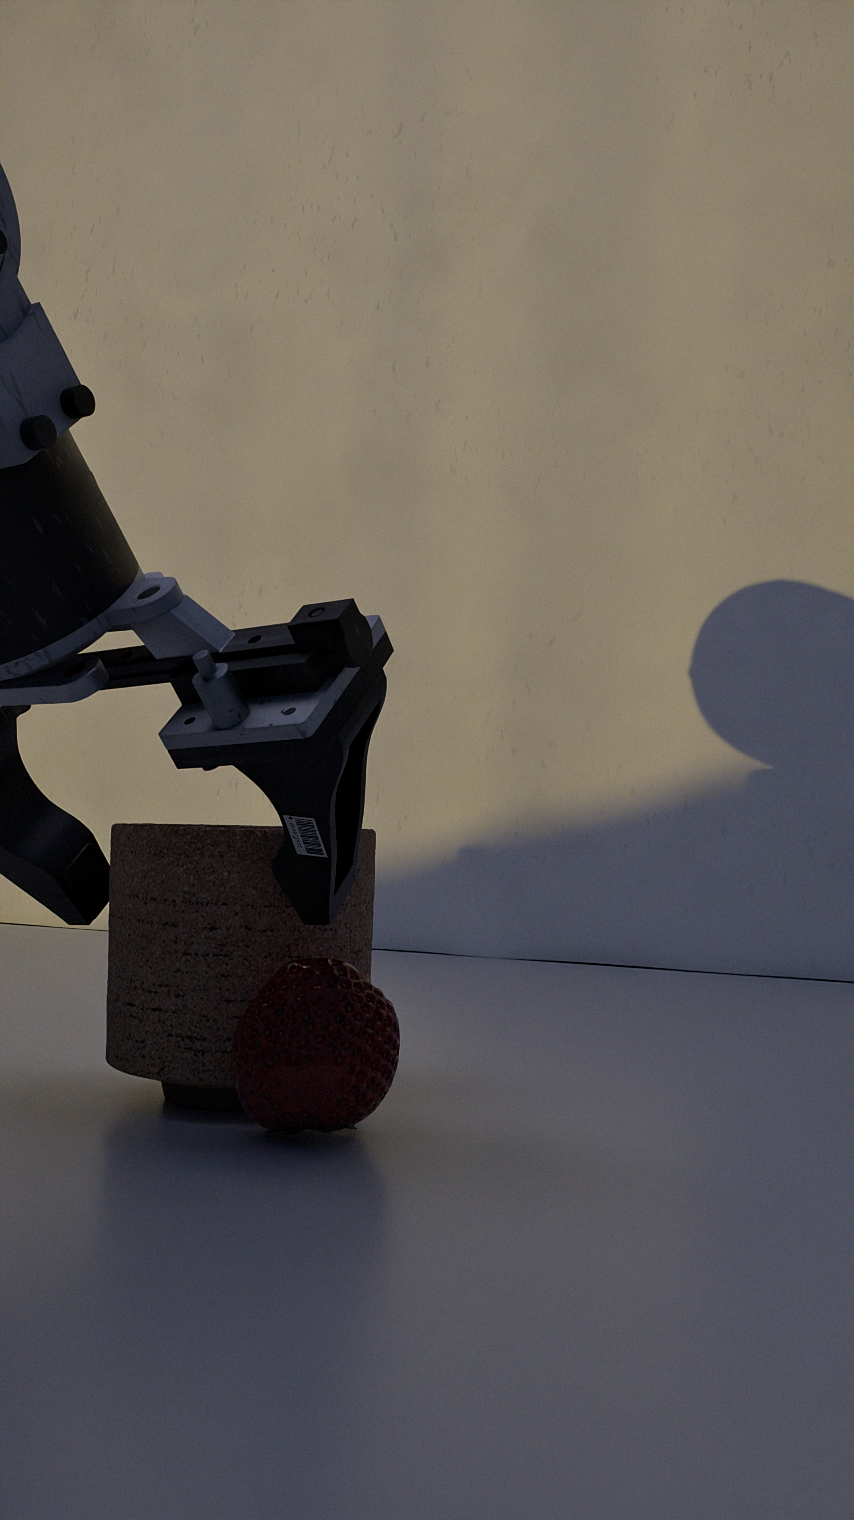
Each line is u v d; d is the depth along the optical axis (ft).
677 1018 1.948
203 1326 0.735
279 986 1.150
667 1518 0.543
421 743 2.861
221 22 3.144
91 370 3.254
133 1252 0.855
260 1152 1.117
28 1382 0.658
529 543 2.760
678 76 2.694
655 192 2.706
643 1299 0.793
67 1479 0.563
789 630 2.547
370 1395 0.652
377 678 1.078
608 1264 0.854
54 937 2.954
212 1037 1.213
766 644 2.562
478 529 2.811
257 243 3.086
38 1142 1.132
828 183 2.550
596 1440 0.611
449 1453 0.595
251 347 3.082
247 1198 0.982
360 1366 0.686
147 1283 0.800
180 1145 1.134
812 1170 1.102
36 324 0.980
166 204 3.179
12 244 0.975
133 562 1.108
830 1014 2.029
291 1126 1.137
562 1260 0.860
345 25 2.999
